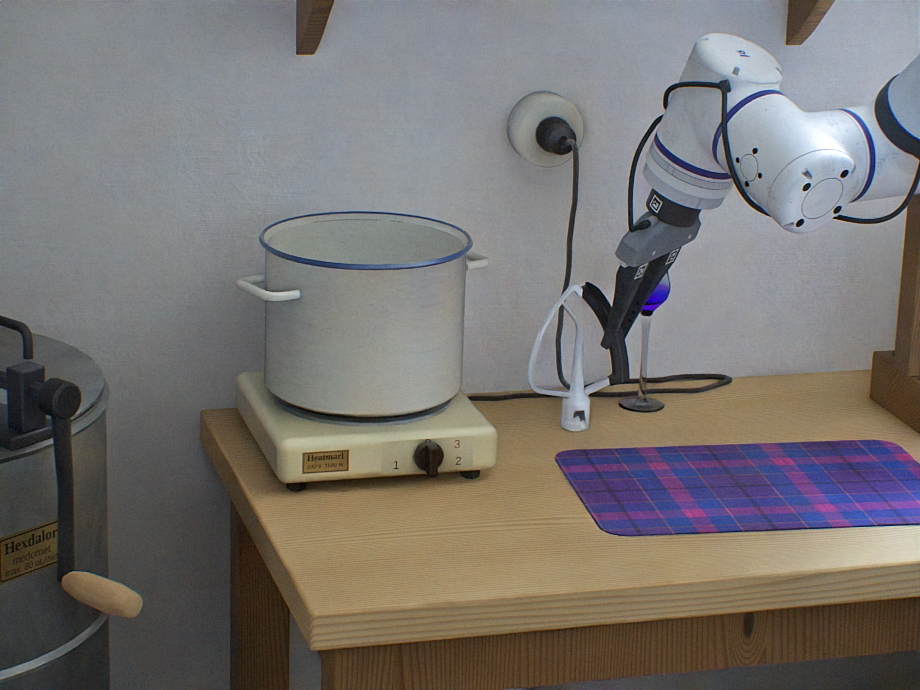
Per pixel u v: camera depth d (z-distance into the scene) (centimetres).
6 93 257.0
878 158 246.3
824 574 232.6
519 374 283.5
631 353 286.8
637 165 279.9
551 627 225.9
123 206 264.2
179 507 276.5
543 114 269.9
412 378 248.9
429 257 262.9
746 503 248.5
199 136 264.3
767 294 289.5
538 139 269.6
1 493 211.1
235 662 276.2
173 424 273.3
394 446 248.3
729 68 246.9
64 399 206.9
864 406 281.4
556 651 232.0
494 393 281.8
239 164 266.5
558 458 260.1
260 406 256.0
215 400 273.9
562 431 269.4
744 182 245.0
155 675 281.9
